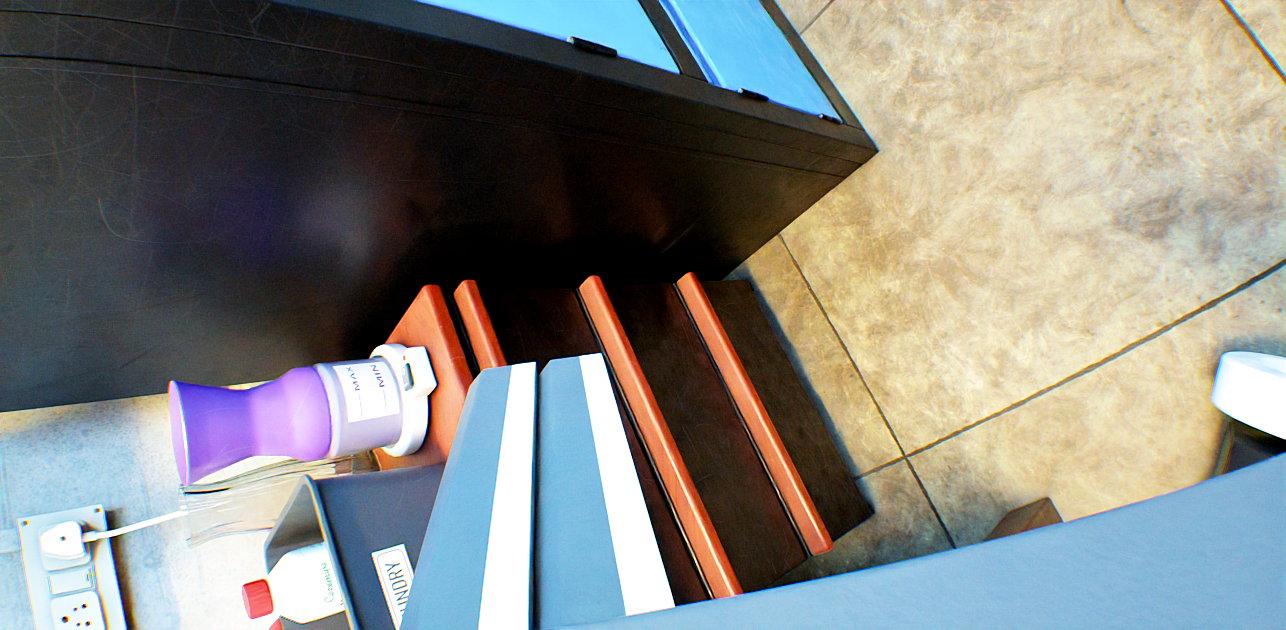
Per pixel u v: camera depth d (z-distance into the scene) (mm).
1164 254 646
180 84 349
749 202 843
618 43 560
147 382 610
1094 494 709
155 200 416
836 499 849
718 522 700
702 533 645
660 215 768
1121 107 665
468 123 491
